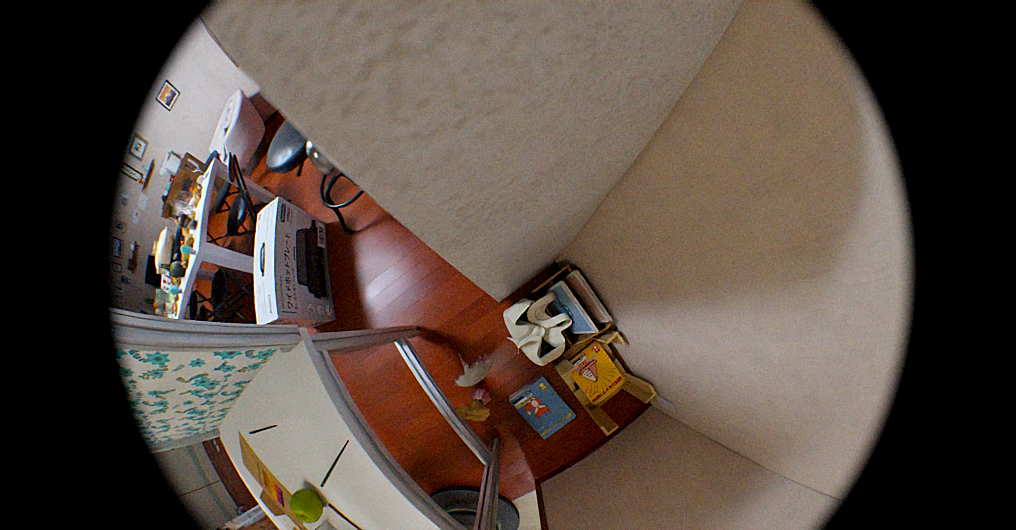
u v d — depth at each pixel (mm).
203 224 420
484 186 132
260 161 1271
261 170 1245
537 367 991
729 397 332
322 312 925
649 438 711
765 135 104
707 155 188
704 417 472
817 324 104
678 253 335
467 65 54
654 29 61
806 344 124
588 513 515
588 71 82
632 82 105
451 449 912
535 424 888
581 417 944
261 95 1039
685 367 482
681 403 592
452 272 1066
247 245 1107
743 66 77
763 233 163
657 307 487
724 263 247
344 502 258
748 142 128
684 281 354
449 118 72
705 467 384
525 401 908
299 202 1154
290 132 444
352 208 1133
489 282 433
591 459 821
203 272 795
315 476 267
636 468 603
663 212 318
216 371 169
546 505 665
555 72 75
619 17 51
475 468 892
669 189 279
